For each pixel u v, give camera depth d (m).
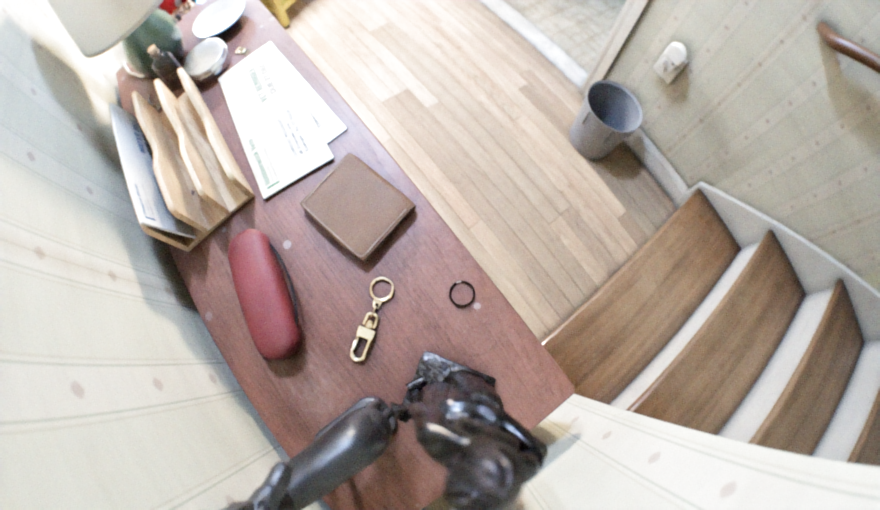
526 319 1.238
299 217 0.467
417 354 0.435
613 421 0.410
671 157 1.214
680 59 0.853
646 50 0.997
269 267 0.416
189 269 0.451
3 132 0.179
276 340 0.398
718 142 0.973
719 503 0.172
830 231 0.701
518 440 0.196
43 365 0.159
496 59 1.454
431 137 1.369
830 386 0.629
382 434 0.304
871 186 0.494
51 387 0.157
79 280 0.251
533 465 0.178
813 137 0.626
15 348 0.137
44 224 0.224
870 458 0.398
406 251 0.460
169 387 0.306
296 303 0.420
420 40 1.472
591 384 1.011
